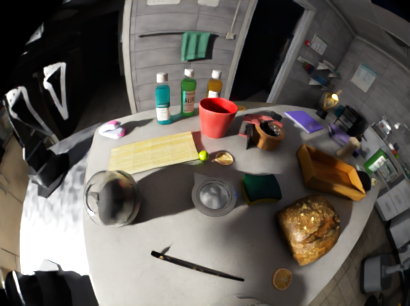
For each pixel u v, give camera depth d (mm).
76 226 231
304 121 643
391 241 1445
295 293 231
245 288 225
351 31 855
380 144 1449
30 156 130
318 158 464
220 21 801
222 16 748
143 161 309
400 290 895
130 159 304
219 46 1084
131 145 324
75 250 200
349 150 490
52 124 652
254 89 2946
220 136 411
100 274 165
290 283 240
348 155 504
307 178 384
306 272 260
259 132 396
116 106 1651
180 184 310
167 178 311
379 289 708
